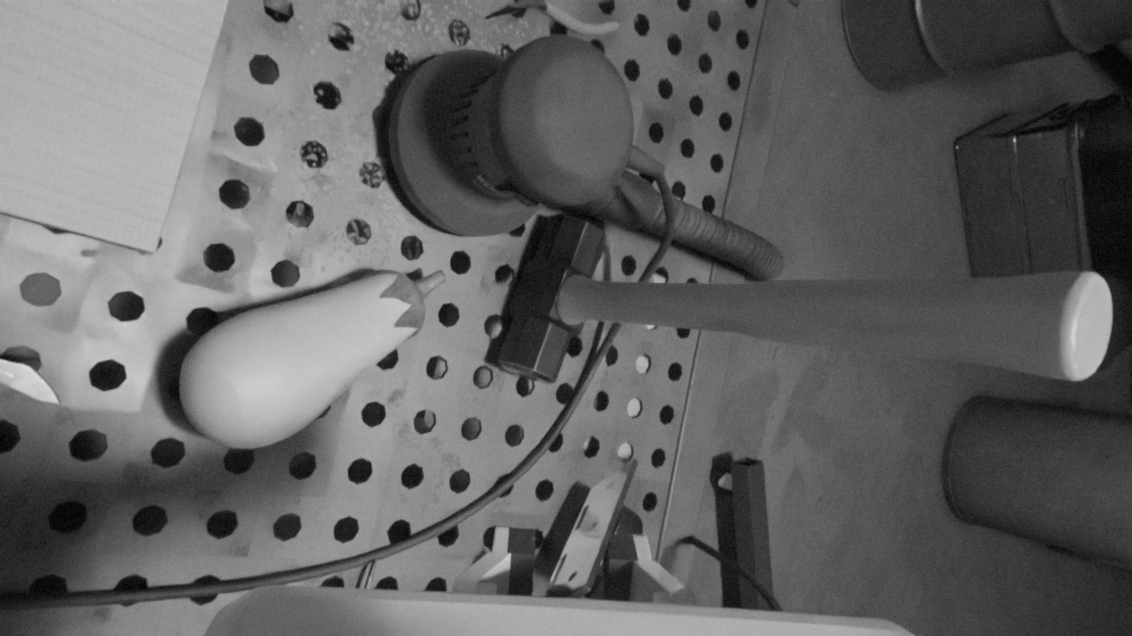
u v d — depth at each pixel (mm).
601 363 649
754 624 220
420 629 209
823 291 377
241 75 472
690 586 1968
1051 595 3173
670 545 707
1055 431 2435
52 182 405
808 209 2161
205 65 443
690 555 723
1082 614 3351
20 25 394
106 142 417
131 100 423
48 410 426
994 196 2533
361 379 526
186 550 469
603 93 442
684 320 454
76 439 537
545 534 624
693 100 766
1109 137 2413
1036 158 2398
